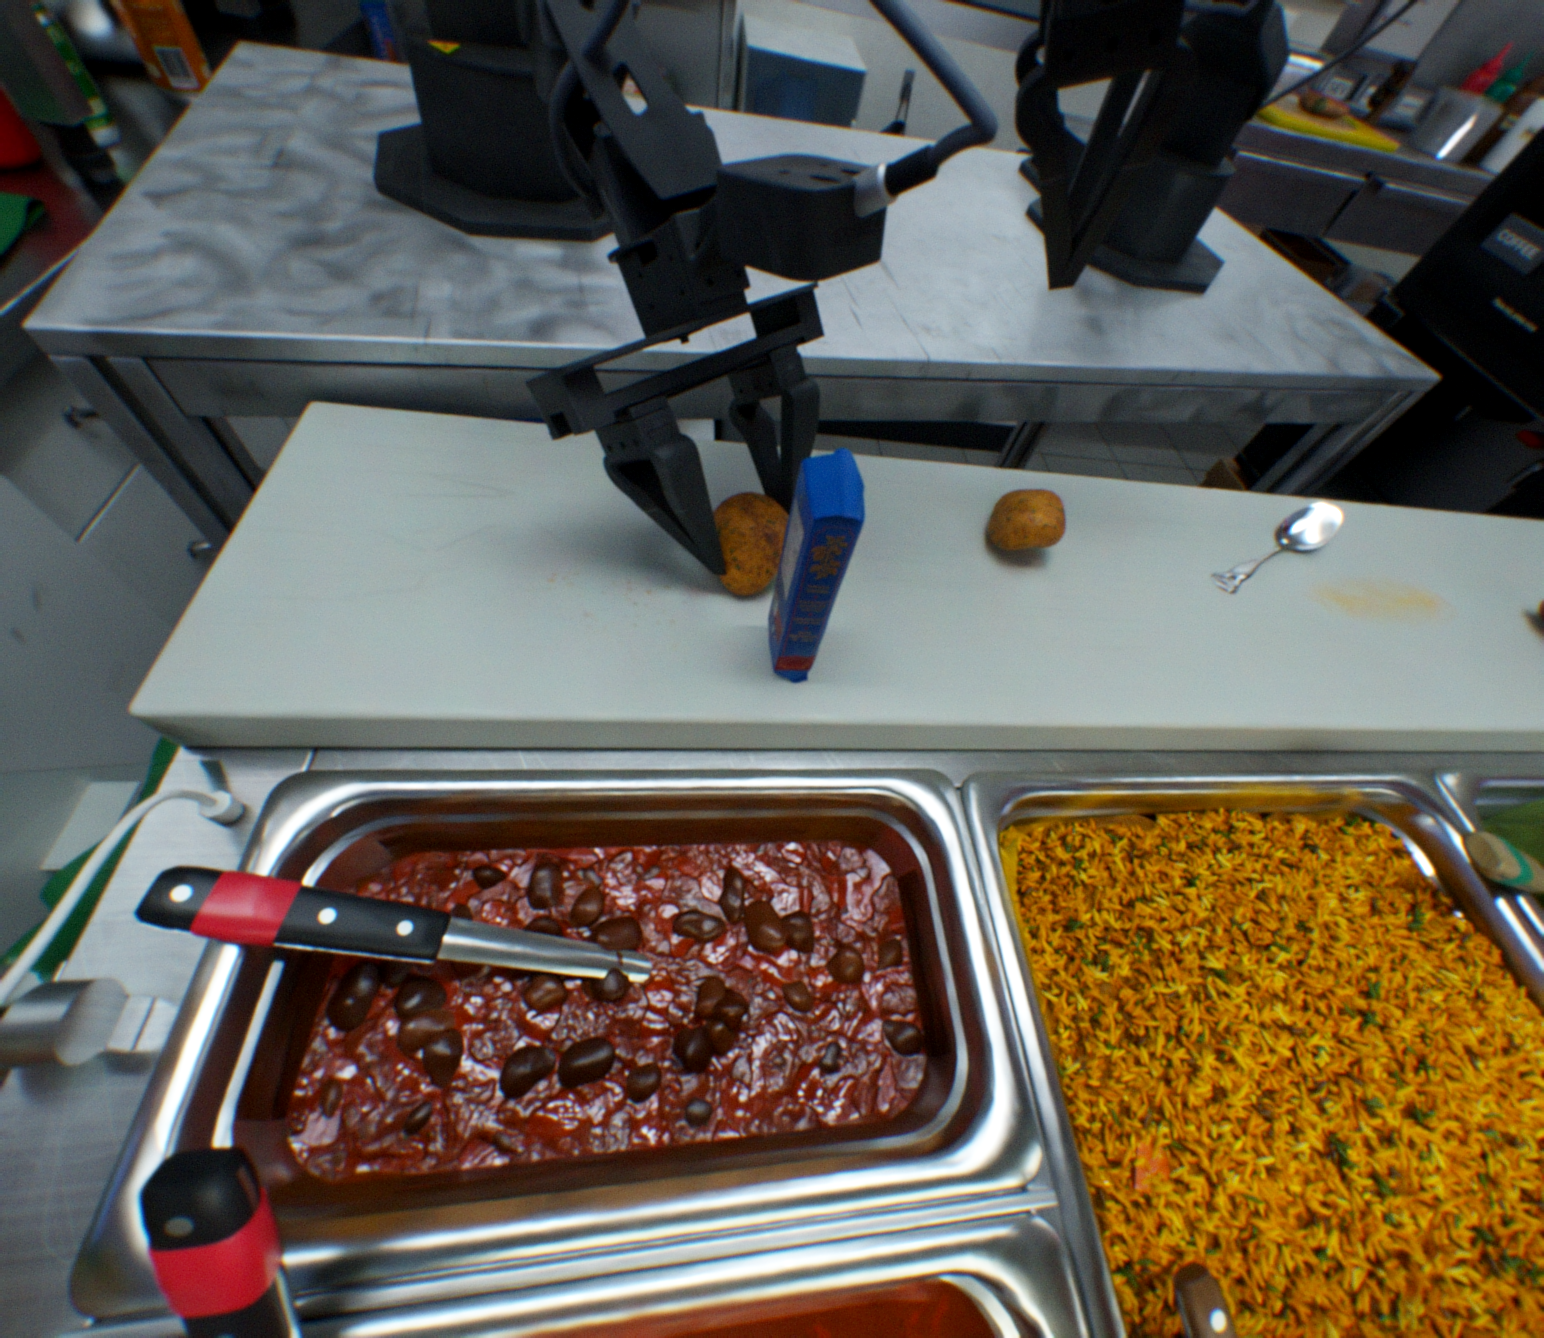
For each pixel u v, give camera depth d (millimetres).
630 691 290
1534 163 646
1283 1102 263
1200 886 322
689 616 320
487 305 387
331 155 461
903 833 329
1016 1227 226
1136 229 593
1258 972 293
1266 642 387
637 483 290
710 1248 208
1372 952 308
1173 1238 245
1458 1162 265
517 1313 193
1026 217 646
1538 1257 258
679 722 289
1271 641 388
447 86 403
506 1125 262
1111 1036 281
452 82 400
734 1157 241
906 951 328
